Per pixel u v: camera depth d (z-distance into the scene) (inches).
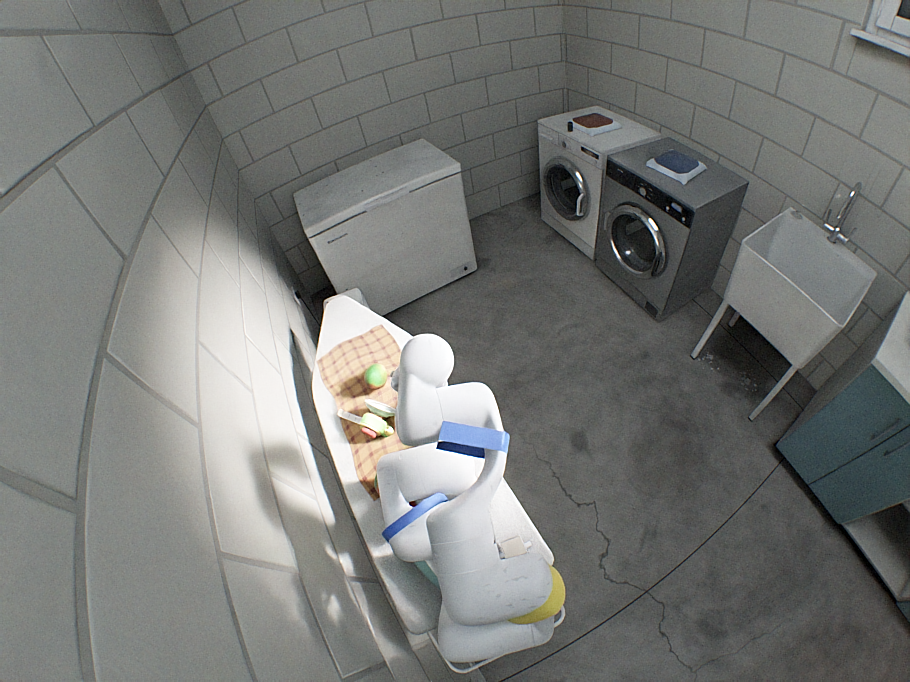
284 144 74.51
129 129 23.31
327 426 41.00
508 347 85.85
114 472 11.56
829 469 43.95
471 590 15.31
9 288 8.52
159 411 17.25
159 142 30.04
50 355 10.16
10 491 6.10
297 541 25.56
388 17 63.69
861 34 24.32
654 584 50.65
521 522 31.82
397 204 75.72
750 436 62.10
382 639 27.22
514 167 110.22
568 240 104.80
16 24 8.46
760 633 39.43
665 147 70.93
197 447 19.55
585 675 43.47
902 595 29.35
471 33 74.03
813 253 49.93
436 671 32.28
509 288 96.72
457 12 68.59
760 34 39.70
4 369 7.47
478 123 94.13
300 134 74.80
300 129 73.96
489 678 45.79
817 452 46.12
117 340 15.62
